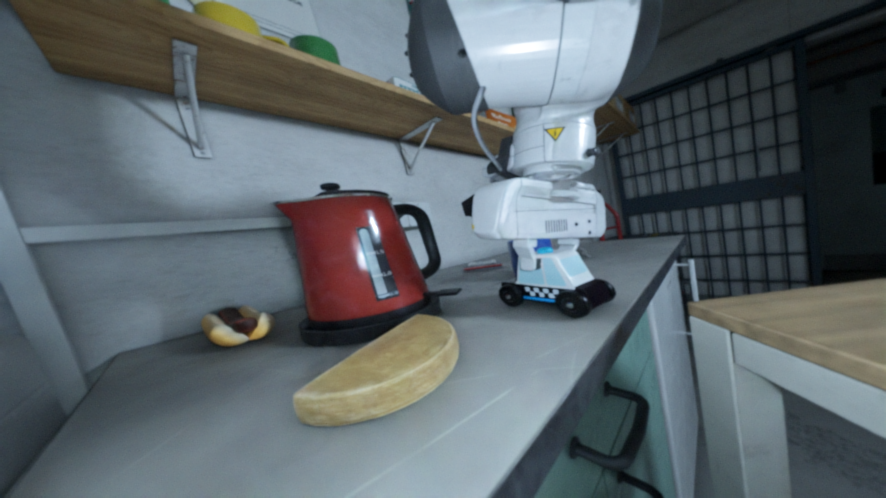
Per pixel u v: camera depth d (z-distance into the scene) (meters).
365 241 0.299
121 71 0.369
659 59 1.858
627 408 0.354
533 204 0.269
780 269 1.722
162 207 0.417
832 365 0.135
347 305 0.289
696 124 1.815
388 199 0.345
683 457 0.628
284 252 0.529
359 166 0.659
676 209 1.960
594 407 0.267
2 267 0.310
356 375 0.169
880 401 0.122
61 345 0.333
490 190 0.249
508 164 0.303
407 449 0.131
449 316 0.336
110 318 0.373
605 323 0.250
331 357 0.257
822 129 2.275
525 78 0.196
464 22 0.175
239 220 0.469
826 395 0.142
